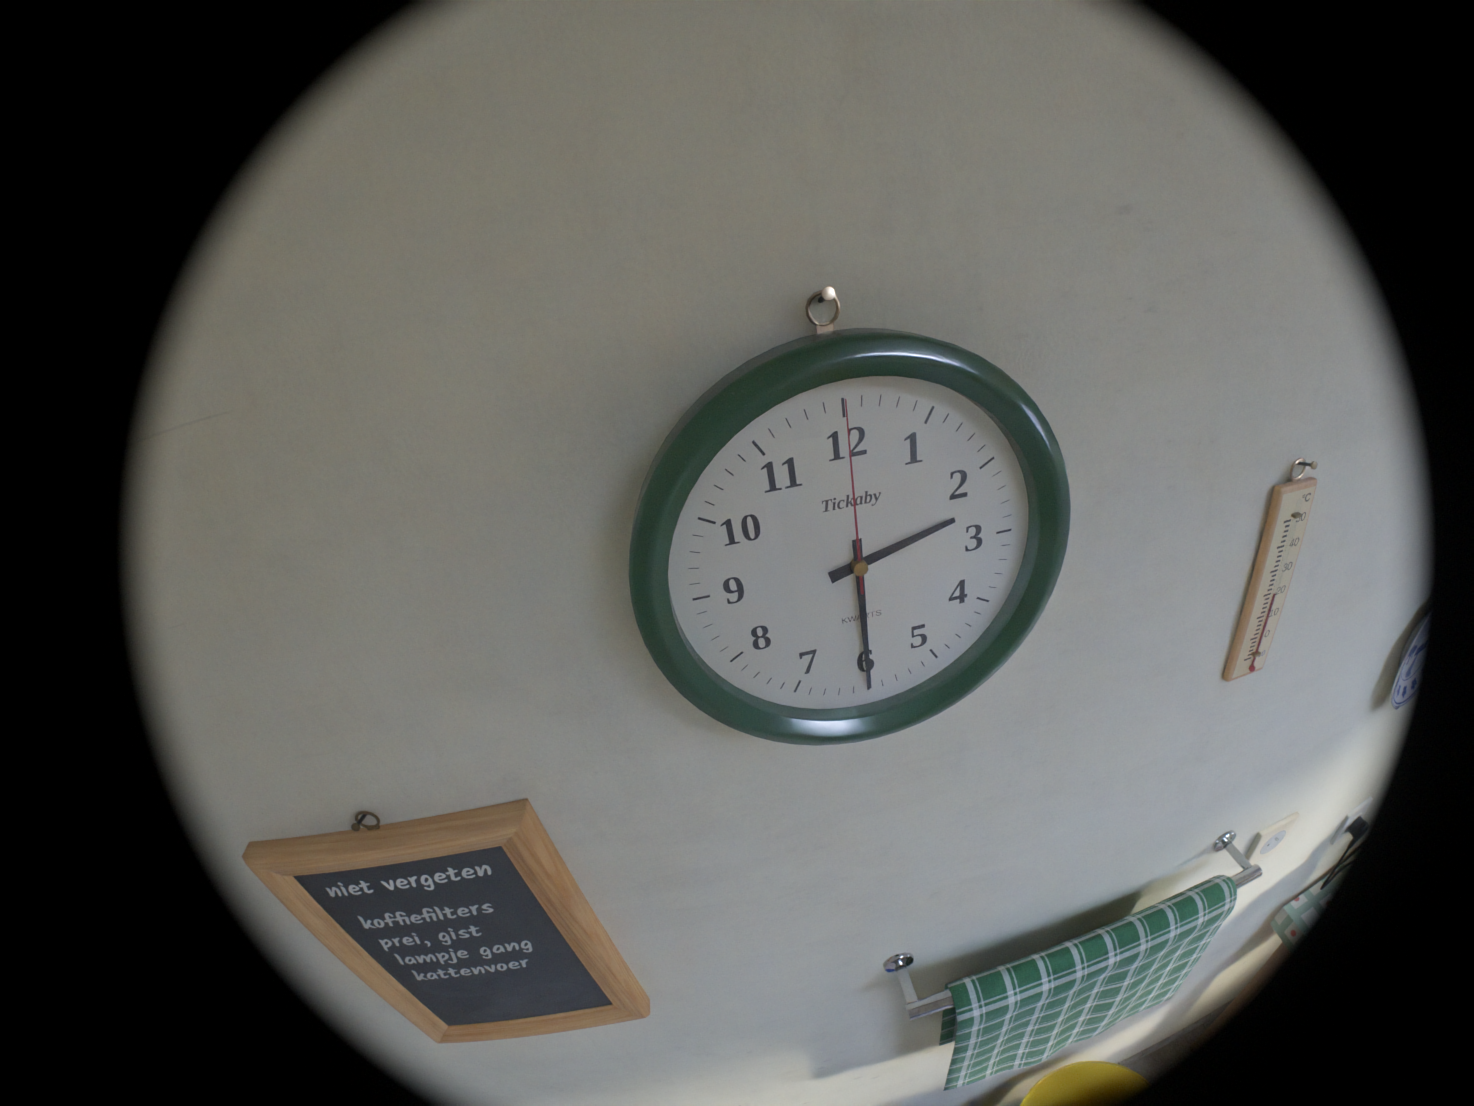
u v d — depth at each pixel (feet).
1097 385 1.194
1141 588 1.478
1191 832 2.160
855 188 0.948
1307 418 1.347
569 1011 1.825
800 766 1.522
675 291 0.970
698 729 1.401
